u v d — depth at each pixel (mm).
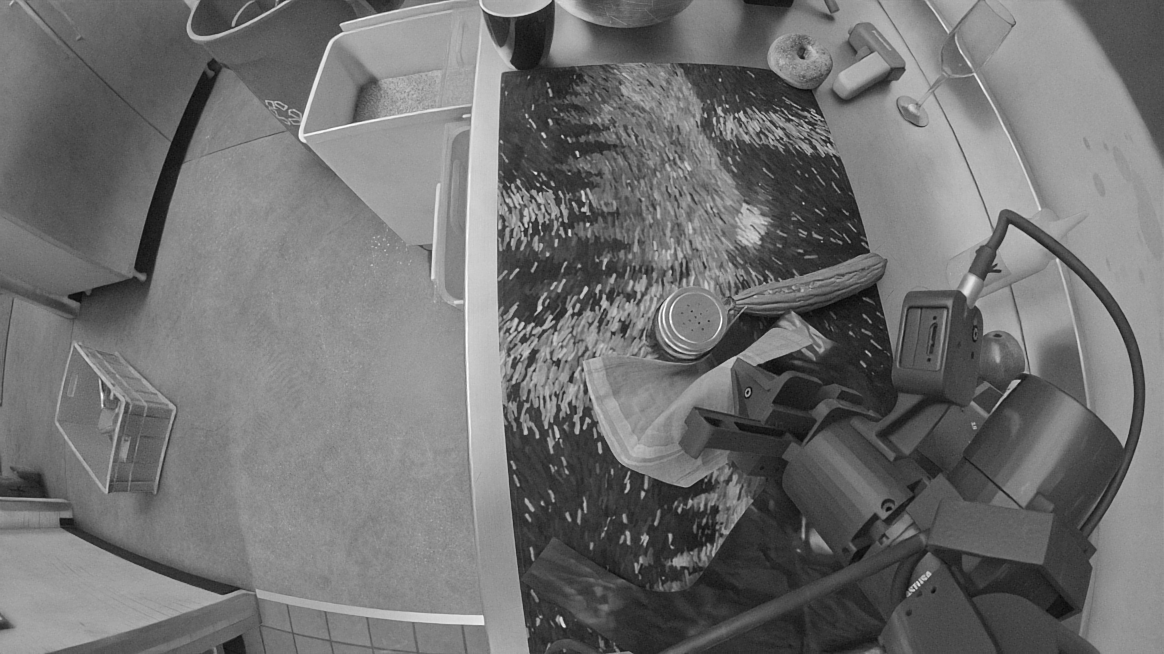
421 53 912
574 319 414
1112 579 221
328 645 1032
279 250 1392
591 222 441
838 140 482
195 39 720
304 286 1357
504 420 388
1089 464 84
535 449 381
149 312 1315
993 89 422
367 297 1350
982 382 327
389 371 1287
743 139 474
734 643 323
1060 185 347
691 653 111
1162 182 193
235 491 1155
